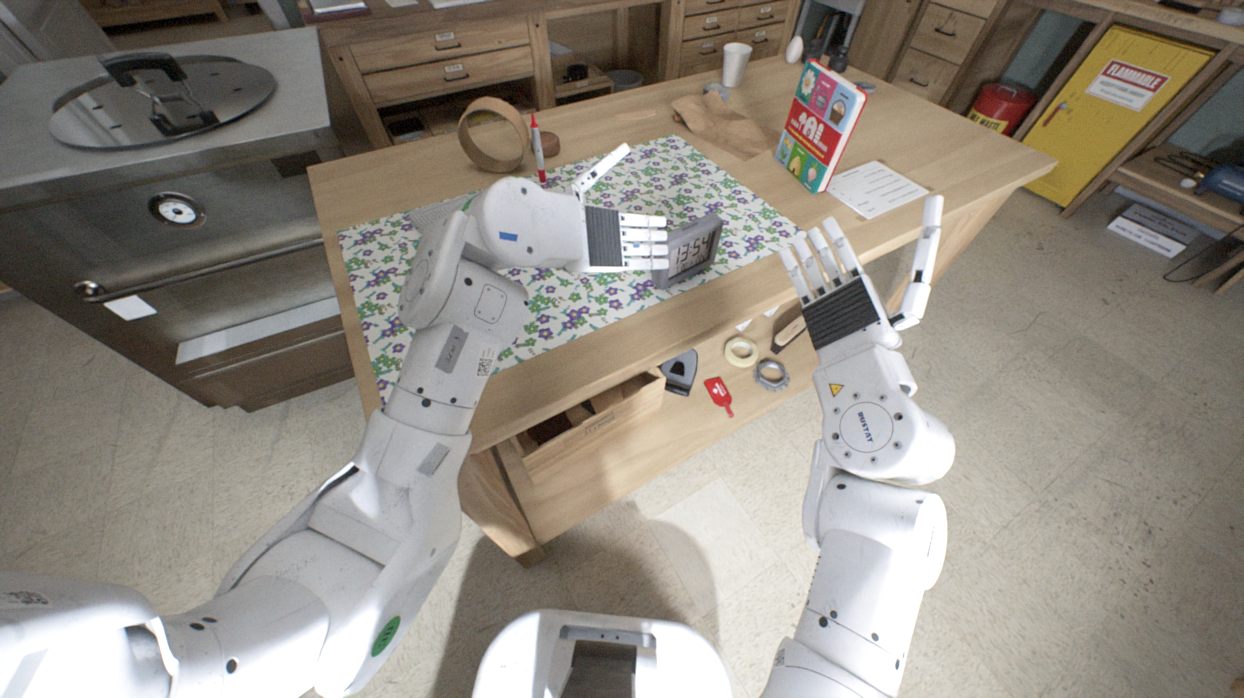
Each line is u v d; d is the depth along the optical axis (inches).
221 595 11.25
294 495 54.56
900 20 104.70
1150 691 43.48
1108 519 54.05
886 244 32.00
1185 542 52.44
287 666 10.59
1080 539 52.54
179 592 47.76
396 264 29.63
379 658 13.17
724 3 87.99
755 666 44.47
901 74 109.74
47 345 68.57
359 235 31.50
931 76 104.19
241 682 9.53
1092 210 95.53
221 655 9.32
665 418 53.32
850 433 14.34
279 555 12.87
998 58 104.38
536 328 26.26
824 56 54.93
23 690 6.04
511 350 25.21
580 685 23.42
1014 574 50.07
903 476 14.09
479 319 14.85
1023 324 74.20
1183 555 51.52
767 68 52.18
